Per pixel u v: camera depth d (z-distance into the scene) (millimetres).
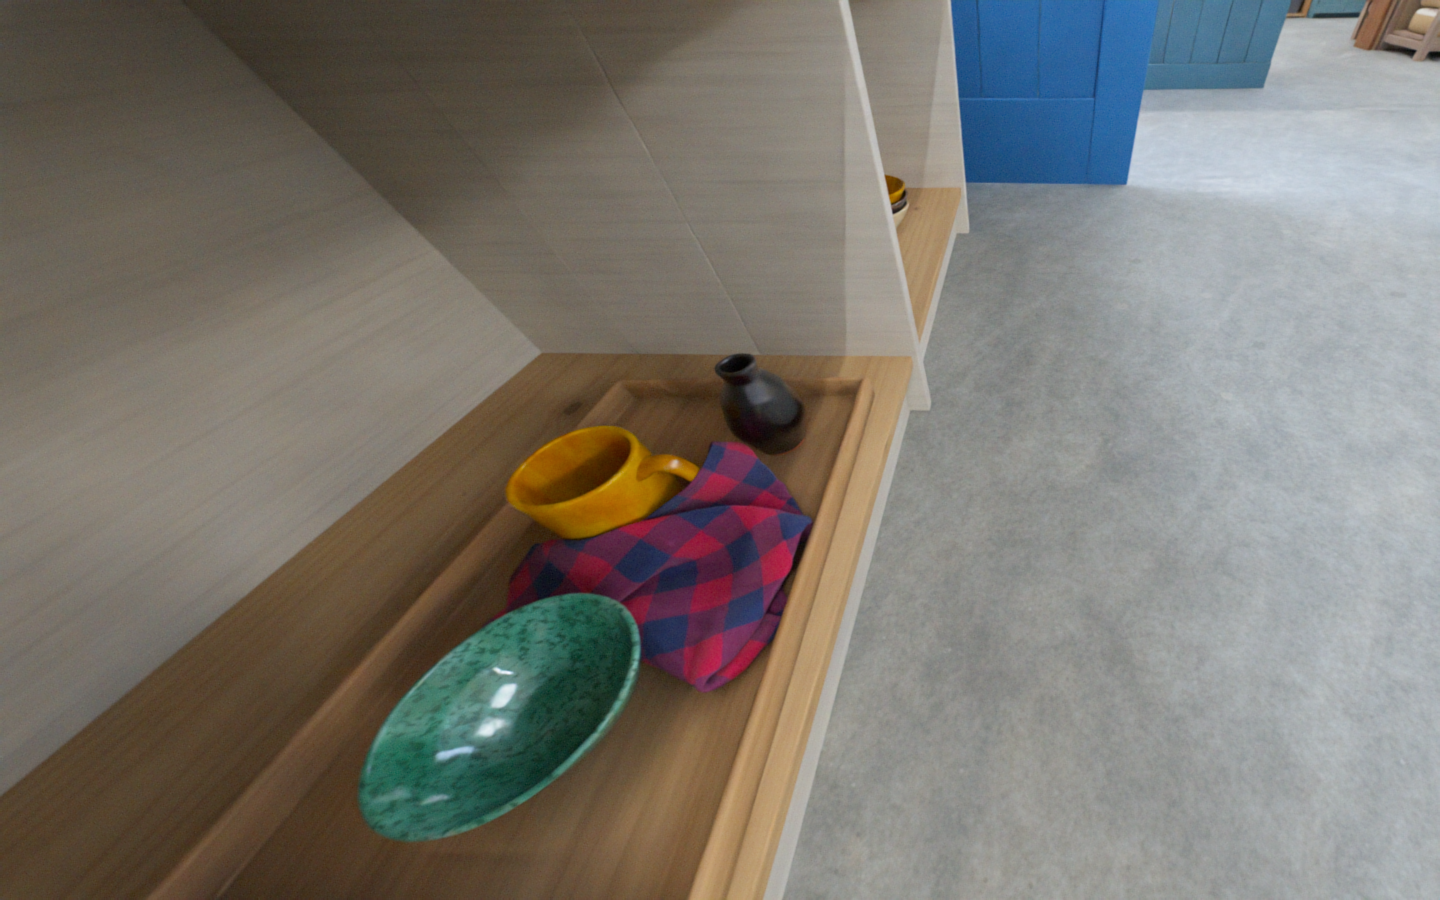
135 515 346
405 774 266
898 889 341
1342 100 2045
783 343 607
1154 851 353
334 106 414
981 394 723
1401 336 810
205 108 373
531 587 371
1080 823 365
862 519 438
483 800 266
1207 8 2040
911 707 424
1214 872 345
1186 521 556
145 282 348
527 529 431
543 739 305
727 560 395
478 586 392
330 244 441
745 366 438
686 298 558
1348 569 510
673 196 466
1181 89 2264
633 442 379
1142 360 776
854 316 569
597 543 357
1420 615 474
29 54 307
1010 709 421
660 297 559
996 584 505
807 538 408
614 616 325
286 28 372
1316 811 368
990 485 599
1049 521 560
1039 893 339
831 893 341
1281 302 894
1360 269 980
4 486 301
